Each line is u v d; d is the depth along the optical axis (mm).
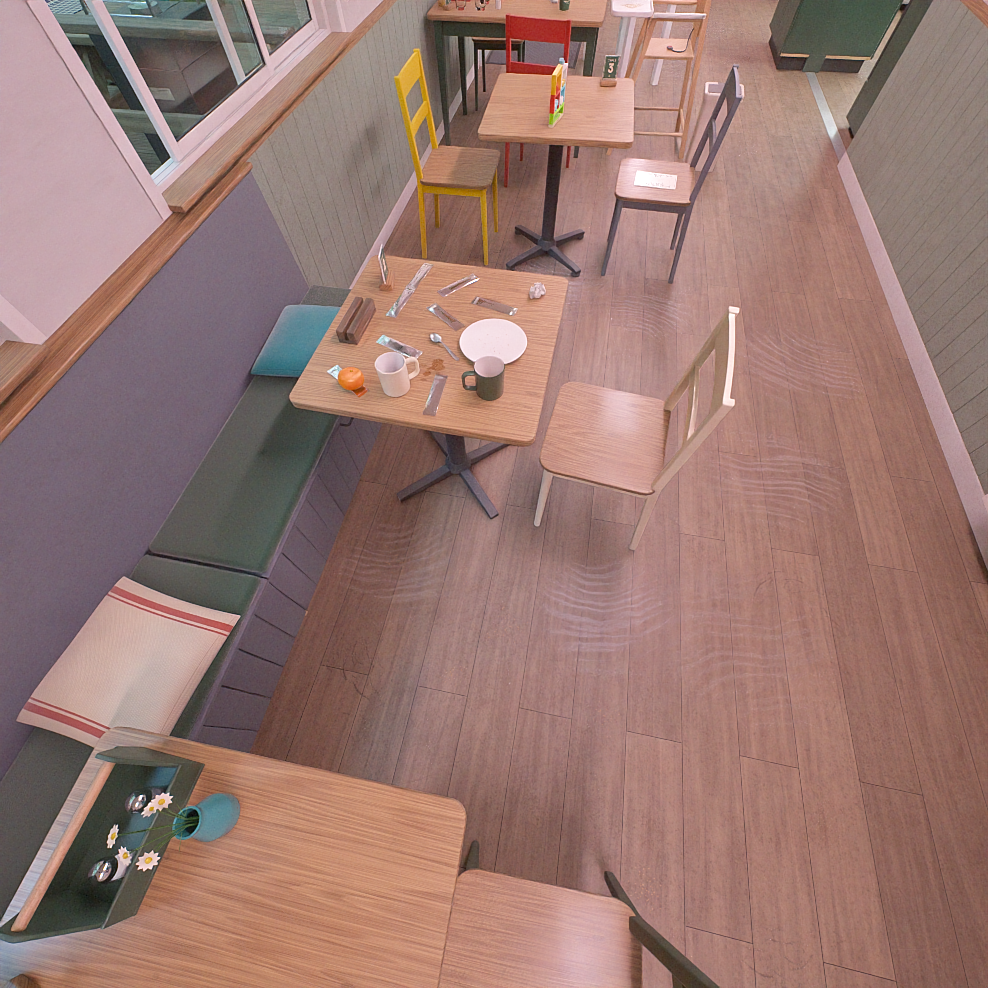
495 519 1892
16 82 971
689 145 3301
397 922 702
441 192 2465
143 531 1368
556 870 1313
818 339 2397
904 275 2442
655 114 3776
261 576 1346
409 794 785
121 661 1081
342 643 1647
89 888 724
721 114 3000
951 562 1762
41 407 1078
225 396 1618
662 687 1554
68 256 1122
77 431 1160
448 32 2965
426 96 2389
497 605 1708
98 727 1026
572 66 4313
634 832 1354
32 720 1058
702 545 1816
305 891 723
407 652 1627
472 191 2432
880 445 2047
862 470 1981
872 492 1925
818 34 3942
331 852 747
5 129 965
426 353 1333
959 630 1632
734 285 2635
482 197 2441
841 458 2015
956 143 2237
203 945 693
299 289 1948
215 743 1253
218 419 1598
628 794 1402
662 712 1515
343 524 1893
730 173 3273
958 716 1494
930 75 2496
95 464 1212
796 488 1941
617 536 1843
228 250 1559
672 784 1413
